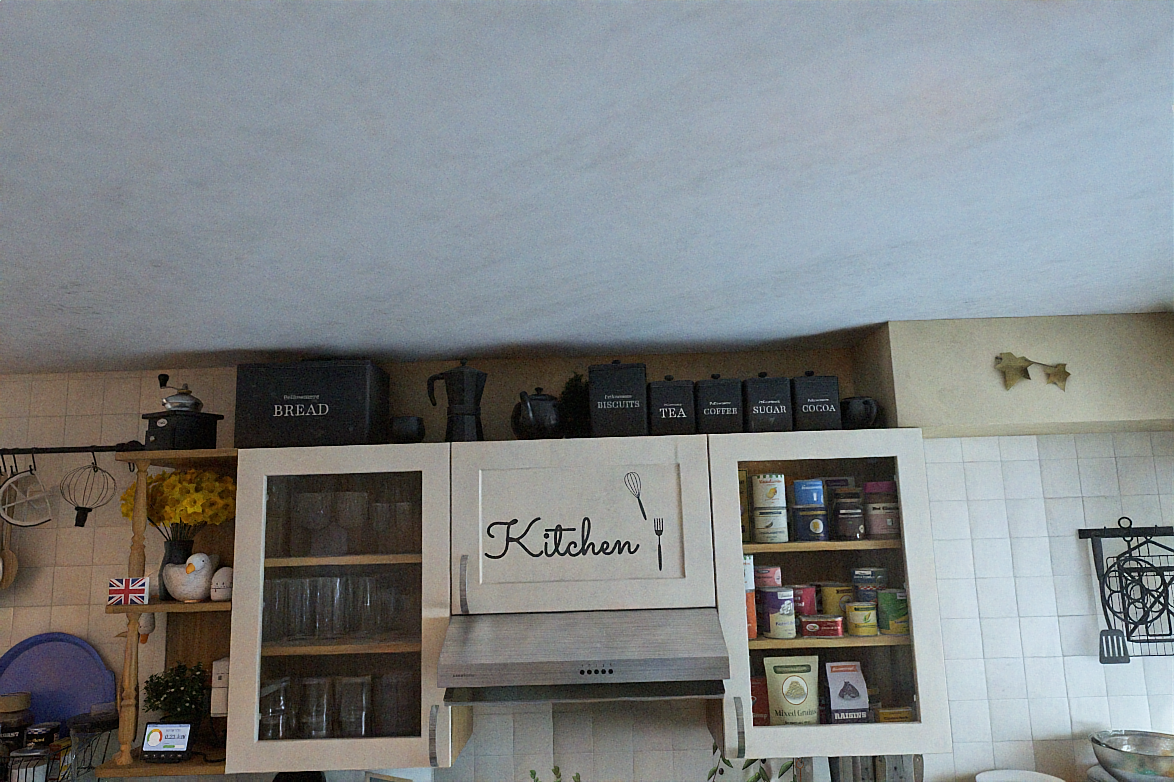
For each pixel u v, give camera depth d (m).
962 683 2.084
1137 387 1.907
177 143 0.966
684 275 1.539
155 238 1.268
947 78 0.874
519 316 1.800
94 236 1.252
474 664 1.652
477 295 1.629
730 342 2.124
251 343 1.975
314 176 1.066
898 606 1.868
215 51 0.785
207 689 1.907
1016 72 0.866
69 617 2.140
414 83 0.852
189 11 0.725
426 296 1.625
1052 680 2.082
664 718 2.079
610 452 1.878
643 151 1.023
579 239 1.329
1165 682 2.077
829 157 1.056
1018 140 1.024
